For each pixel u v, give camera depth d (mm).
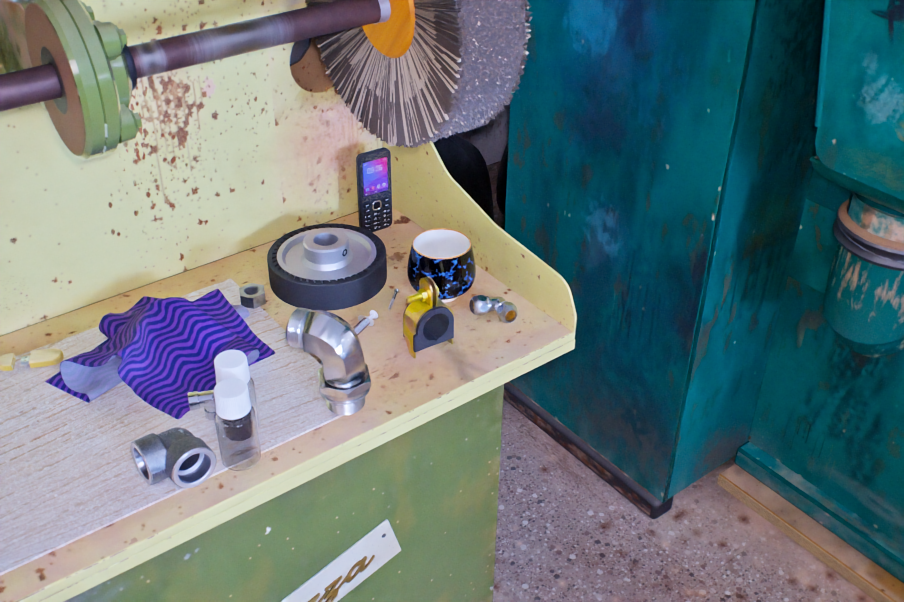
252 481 949
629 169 1640
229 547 1108
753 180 1540
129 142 1130
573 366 1962
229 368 943
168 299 1120
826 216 1652
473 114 1002
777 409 1895
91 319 1170
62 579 848
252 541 1128
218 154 1211
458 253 1229
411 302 1077
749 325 1761
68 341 1127
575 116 1702
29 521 898
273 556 1163
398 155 1342
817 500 1853
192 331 1101
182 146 1175
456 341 1140
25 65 911
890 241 1329
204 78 1152
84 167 1110
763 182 1562
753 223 1602
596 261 1791
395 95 1044
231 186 1244
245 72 1182
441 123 981
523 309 1195
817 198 1654
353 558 1255
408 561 1344
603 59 1599
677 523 1902
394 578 1342
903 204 1237
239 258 1286
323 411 1030
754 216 1594
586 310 1866
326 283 1170
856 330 1441
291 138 1267
